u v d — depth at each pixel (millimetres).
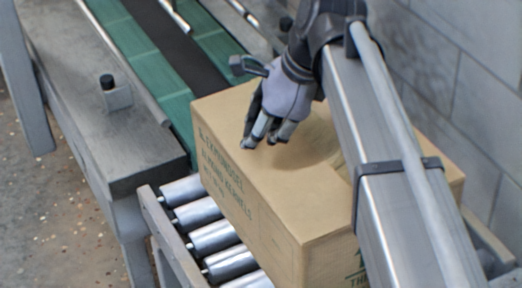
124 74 1720
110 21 1876
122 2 1954
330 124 1216
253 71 980
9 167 2522
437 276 569
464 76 1653
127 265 1777
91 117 1626
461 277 519
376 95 678
